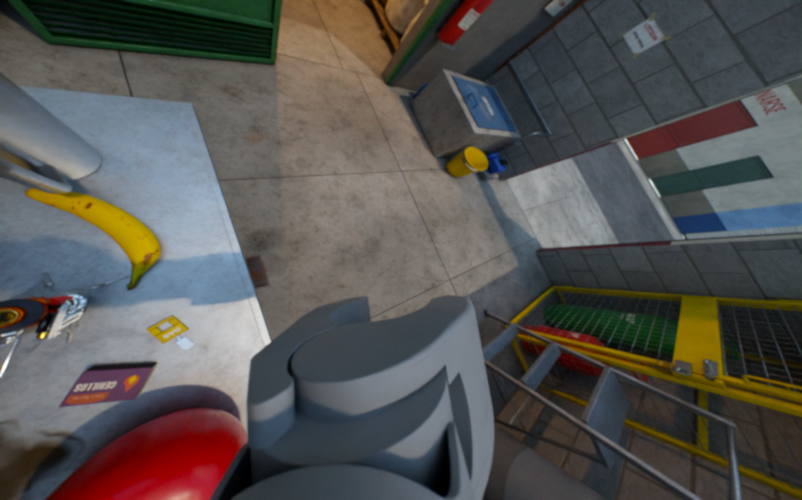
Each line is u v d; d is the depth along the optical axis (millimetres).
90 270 255
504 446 1009
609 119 1683
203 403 266
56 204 245
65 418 217
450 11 1457
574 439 1214
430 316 104
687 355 1084
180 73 1163
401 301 1381
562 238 2813
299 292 1111
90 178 279
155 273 281
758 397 852
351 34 1995
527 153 2188
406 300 1406
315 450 53
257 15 1149
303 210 1256
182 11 1008
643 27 1447
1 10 898
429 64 1897
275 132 1323
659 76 1451
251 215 1114
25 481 197
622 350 1749
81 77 956
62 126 228
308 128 1448
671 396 987
